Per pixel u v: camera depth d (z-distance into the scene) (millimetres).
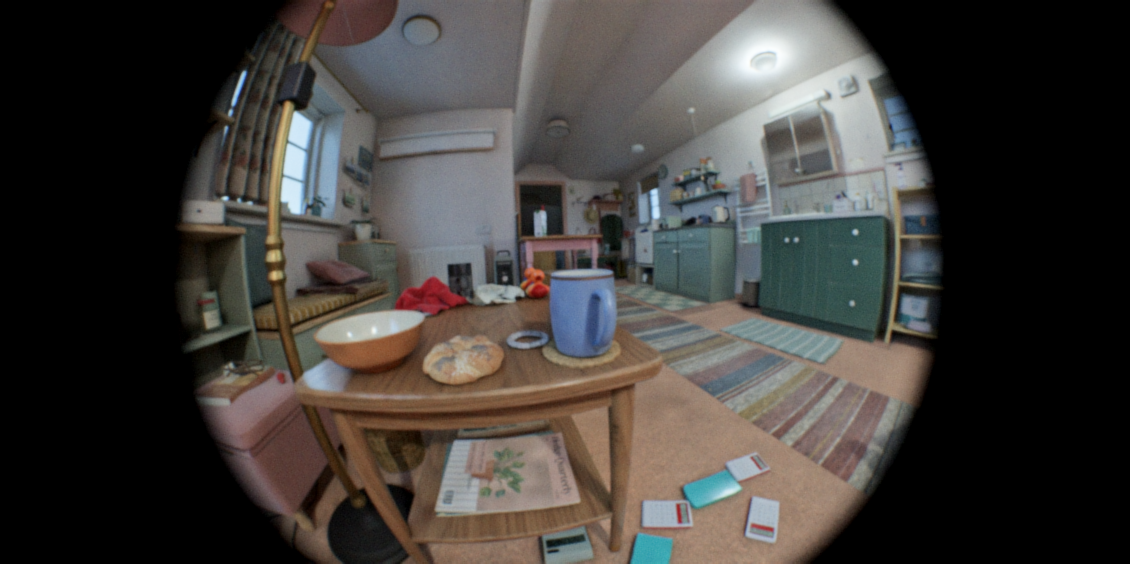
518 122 2529
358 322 273
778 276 1512
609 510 304
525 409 254
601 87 2219
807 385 682
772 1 572
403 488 426
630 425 277
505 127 2164
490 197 2195
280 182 236
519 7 940
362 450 201
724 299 2399
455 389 203
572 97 2486
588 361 252
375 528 270
